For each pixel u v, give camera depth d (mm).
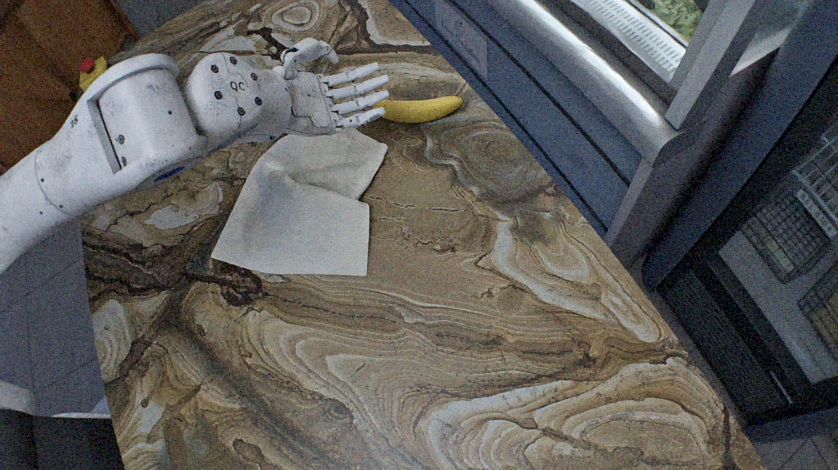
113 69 300
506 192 663
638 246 1173
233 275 645
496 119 727
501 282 602
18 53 1359
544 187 661
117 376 586
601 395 520
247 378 572
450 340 573
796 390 785
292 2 950
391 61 815
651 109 693
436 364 561
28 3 1374
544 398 527
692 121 654
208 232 685
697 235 929
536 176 671
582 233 622
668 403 504
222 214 698
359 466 510
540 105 1062
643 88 715
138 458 527
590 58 756
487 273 609
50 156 315
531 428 513
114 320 629
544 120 1082
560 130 1034
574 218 633
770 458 1003
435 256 628
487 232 637
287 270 634
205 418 550
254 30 917
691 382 511
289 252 632
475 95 755
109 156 316
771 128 616
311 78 522
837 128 965
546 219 637
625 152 838
